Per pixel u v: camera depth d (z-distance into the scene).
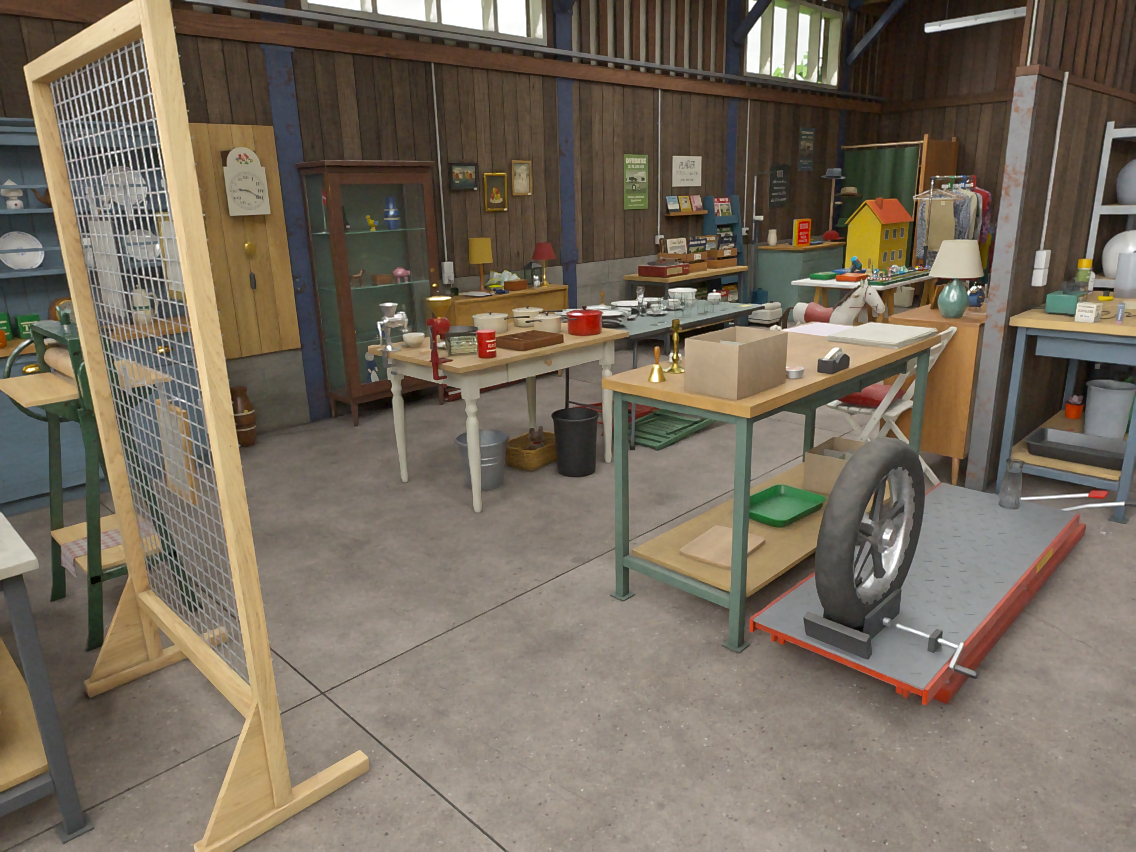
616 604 2.965
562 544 3.488
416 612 2.951
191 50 4.580
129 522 2.480
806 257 8.933
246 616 1.797
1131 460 3.462
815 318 6.278
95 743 2.281
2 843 1.930
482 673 2.560
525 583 3.147
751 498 3.333
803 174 9.736
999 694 2.377
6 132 3.833
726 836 1.885
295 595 3.106
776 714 2.317
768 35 8.720
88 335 2.304
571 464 4.289
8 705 2.143
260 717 1.880
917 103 10.493
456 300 5.803
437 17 5.686
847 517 2.164
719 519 3.215
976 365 3.802
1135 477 4.066
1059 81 3.584
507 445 4.558
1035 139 3.485
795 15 9.005
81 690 2.534
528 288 6.421
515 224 6.571
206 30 4.594
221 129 4.755
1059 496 3.492
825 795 2.003
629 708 2.364
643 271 7.422
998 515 3.207
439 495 4.108
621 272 7.635
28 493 4.013
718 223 8.403
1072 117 3.829
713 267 7.981
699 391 2.529
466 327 4.383
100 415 2.365
